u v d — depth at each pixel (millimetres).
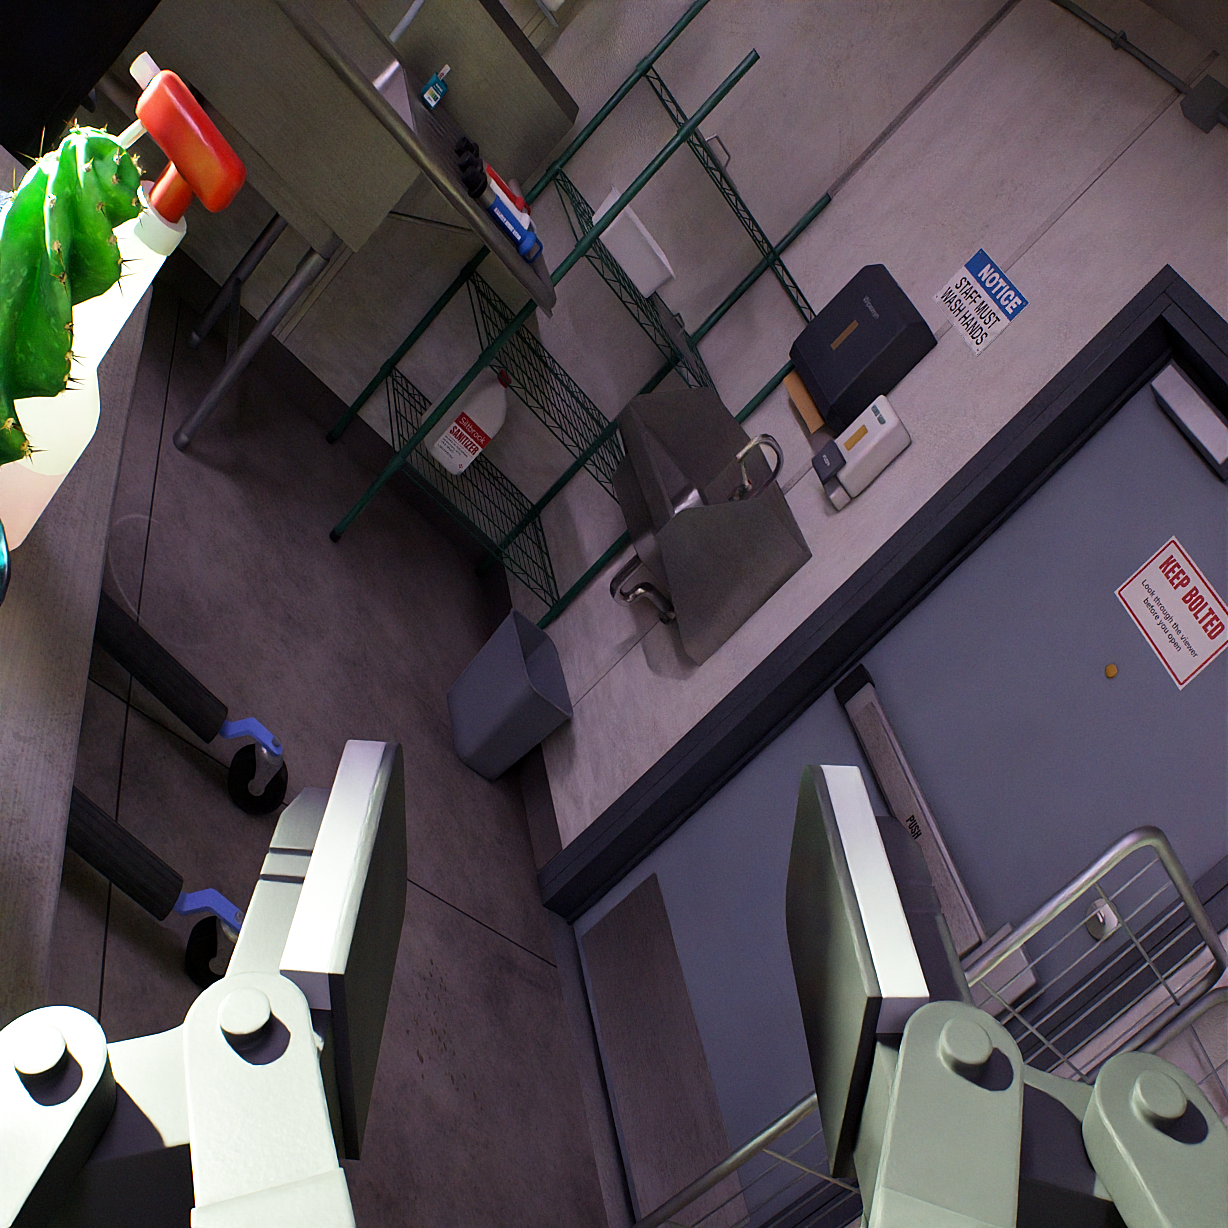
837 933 117
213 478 2678
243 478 2802
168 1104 93
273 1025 95
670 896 2810
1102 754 2189
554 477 3706
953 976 113
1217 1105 1684
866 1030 106
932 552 2599
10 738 615
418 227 3104
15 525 669
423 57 2785
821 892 126
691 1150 2452
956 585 2610
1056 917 2116
